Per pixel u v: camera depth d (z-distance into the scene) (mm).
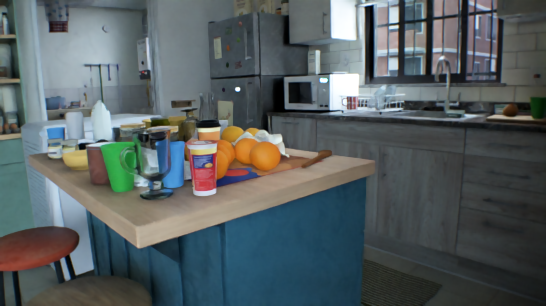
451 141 1940
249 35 2907
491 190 1812
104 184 903
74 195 905
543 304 1710
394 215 2270
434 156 2025
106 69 5532
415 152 2110
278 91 3106
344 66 3055
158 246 878
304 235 918
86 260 2067
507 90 2164
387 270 2171
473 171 1871
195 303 910
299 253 915
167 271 1010
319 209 944
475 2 2372
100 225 1442
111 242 1364
